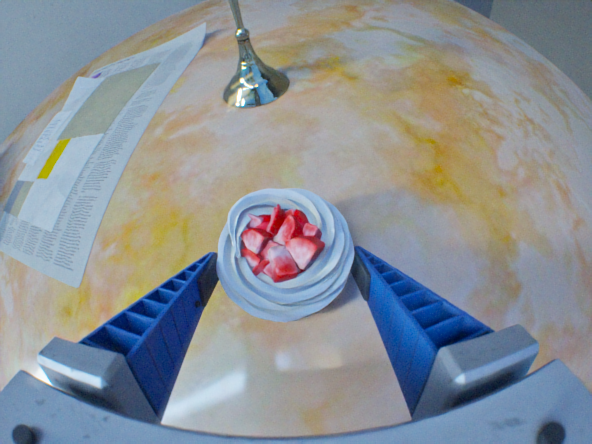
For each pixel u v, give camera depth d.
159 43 0.370
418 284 0.088
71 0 0.374
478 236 0.154
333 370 0.131
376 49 0.268
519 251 0.144
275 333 0.145
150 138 0.236
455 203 0.167
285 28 0.317
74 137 0.271
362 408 0.119
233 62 0.282
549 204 0.155
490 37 0.296
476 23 0.325
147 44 0.384
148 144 0.232
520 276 0.136
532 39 0.918
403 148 0.193
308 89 0.238
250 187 0.192
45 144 0.288
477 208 0.163
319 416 0.120
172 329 0.078
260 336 0.145
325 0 0.375
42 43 0.412
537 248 0.142
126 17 0.542
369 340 0.137
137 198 0.202
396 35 0.286
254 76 0.223
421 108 0.213
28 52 0.394
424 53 0.261
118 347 0.065
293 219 0.119
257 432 0.118
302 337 0.142
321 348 0.138
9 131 0.521
